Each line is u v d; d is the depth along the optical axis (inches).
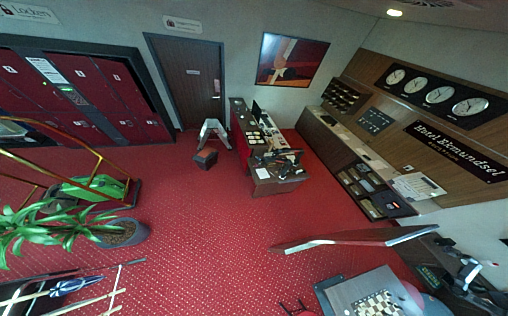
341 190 118.10
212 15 74.13
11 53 58.20
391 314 50.05
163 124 104.69
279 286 70.81
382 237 35.51
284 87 120.70
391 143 95.39
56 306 52.62
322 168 132.63
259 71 104.02
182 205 90.86
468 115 64.51
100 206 75.85
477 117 63.22
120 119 93.88
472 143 65.82
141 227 68.79
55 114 82.41
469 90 64.03
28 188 84.50
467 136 66.80
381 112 97.42
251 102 126.72
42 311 48.64
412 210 77.46
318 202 107.03
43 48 59.20
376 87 98.40
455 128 69.68
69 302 57.88
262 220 91.78
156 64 87.00
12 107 74.77
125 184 86.03
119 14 67.18
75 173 94.91
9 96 70.43
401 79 84.04
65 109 81.22
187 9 70.44
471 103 63.80
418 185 76.97
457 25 61.69
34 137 101.75
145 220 82.02
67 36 69.65
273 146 94.97
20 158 37.85
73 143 102.06
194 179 104.96
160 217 84.24
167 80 99.16
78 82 71.53
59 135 94.41
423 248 76.50
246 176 113.69
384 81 93.11
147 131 107.08
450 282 72.88
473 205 68.80
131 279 64.93
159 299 62.02
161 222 82.52
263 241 83.54
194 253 74.87
